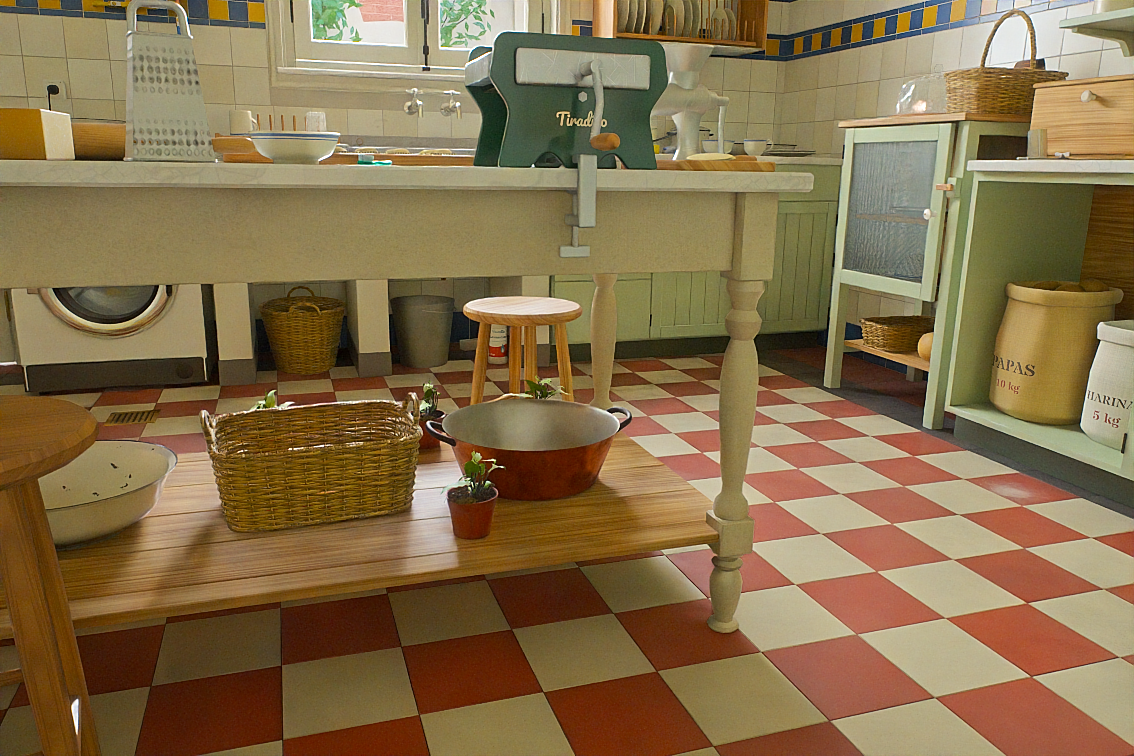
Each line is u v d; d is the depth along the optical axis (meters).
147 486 1.409
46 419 0.915
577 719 1.305
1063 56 2.765
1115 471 2.152
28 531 0.855
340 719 1.296
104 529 1.373
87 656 1.449
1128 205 2.560
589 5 3.883
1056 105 2.416
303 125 3.619
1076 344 2.419
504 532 1.488
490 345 3.612
